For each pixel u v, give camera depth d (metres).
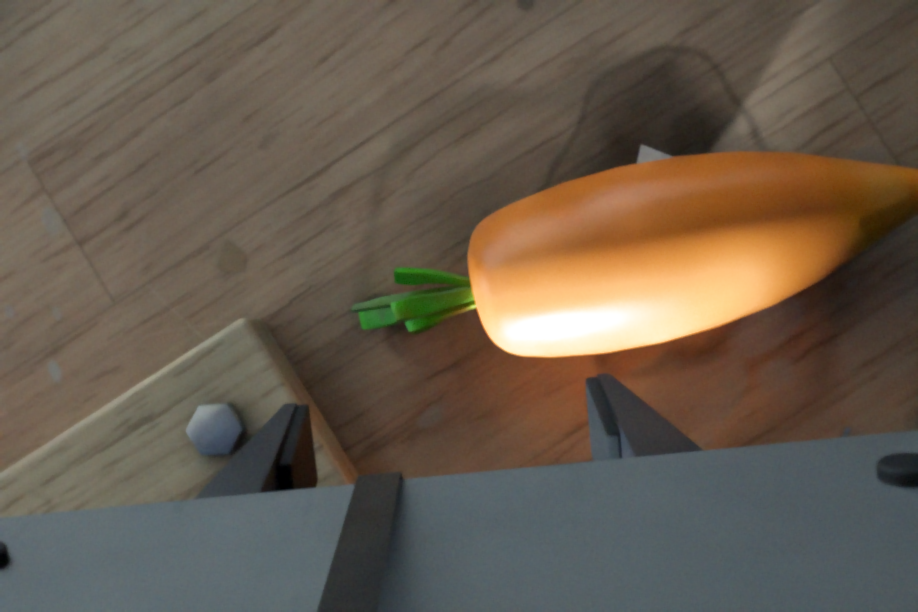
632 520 0.148
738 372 0.365
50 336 0.383
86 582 0.146
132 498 0.362
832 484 0.153
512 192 0.371
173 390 0.361
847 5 0.363
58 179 0.383
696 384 0.366
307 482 0.235
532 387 0.370
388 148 0.374
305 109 0.376
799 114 0.364
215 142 0.378
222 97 0.378
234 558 0.148
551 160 0.370
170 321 0.380
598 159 0.369
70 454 0.364
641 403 0.226
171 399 0.361
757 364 0.365
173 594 0.141
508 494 0.159
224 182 0.378
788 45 0.364
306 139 0.376
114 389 0.381
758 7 0.365
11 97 0.384
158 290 0.380
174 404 0.361
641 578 0.134
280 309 0.377
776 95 0.365
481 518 0.153
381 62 0.374
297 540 0.151
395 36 0.374
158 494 0.361
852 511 0.145
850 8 0.363
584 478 0.162
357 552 0.134
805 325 0.364
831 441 0.166
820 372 0.363
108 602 0.140
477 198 0.372
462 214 0.372
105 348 0.381
